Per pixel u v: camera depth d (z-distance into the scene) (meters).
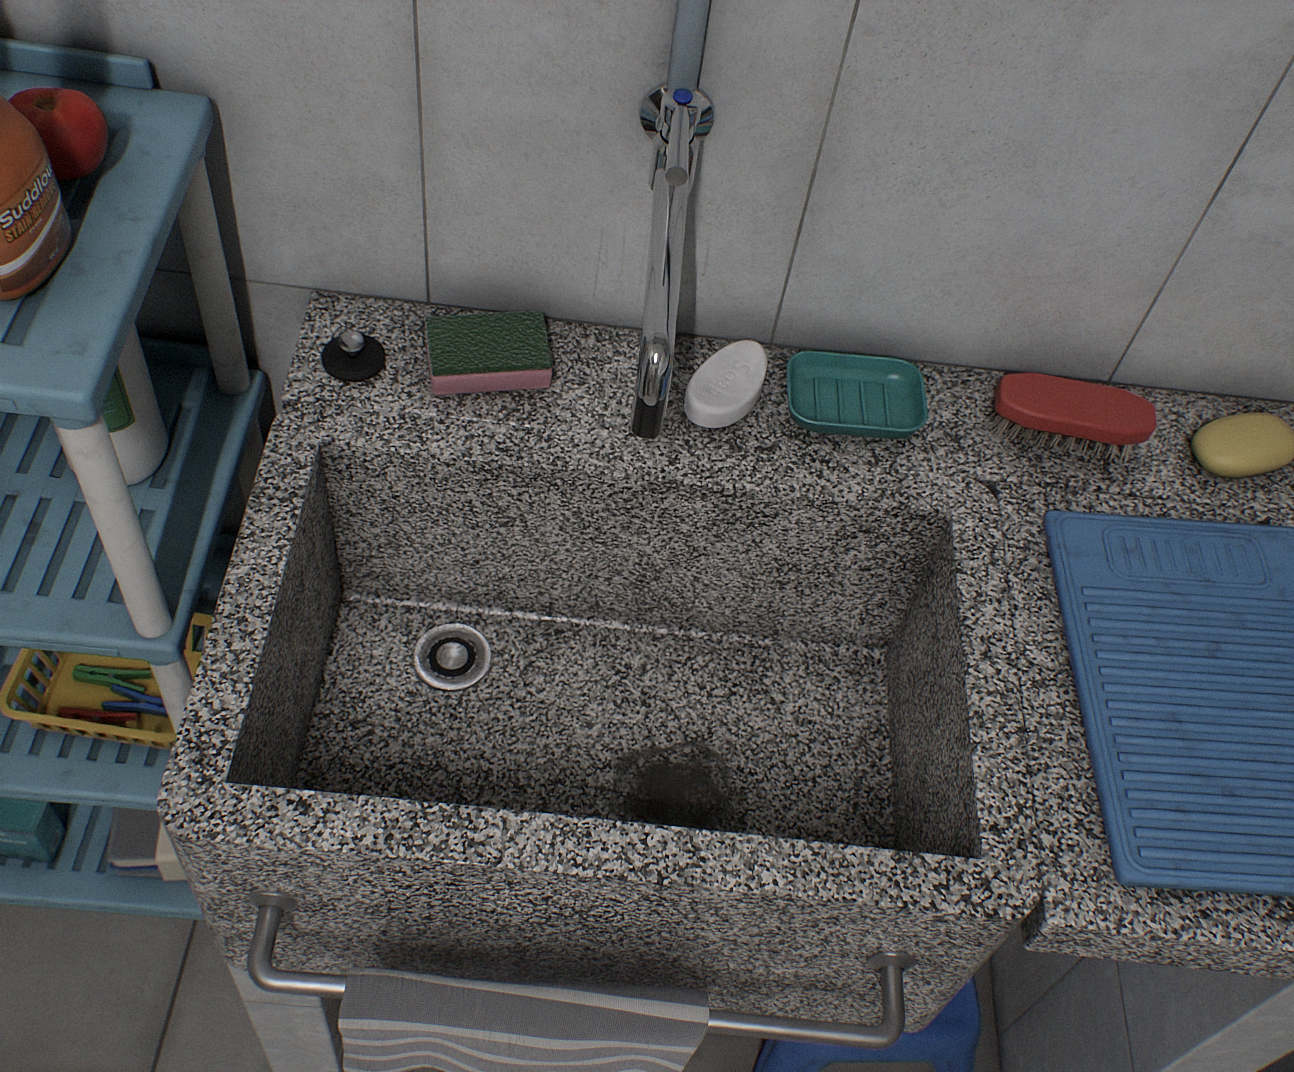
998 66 0.968
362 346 1.126
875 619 1.248
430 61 0.995
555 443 1.113
